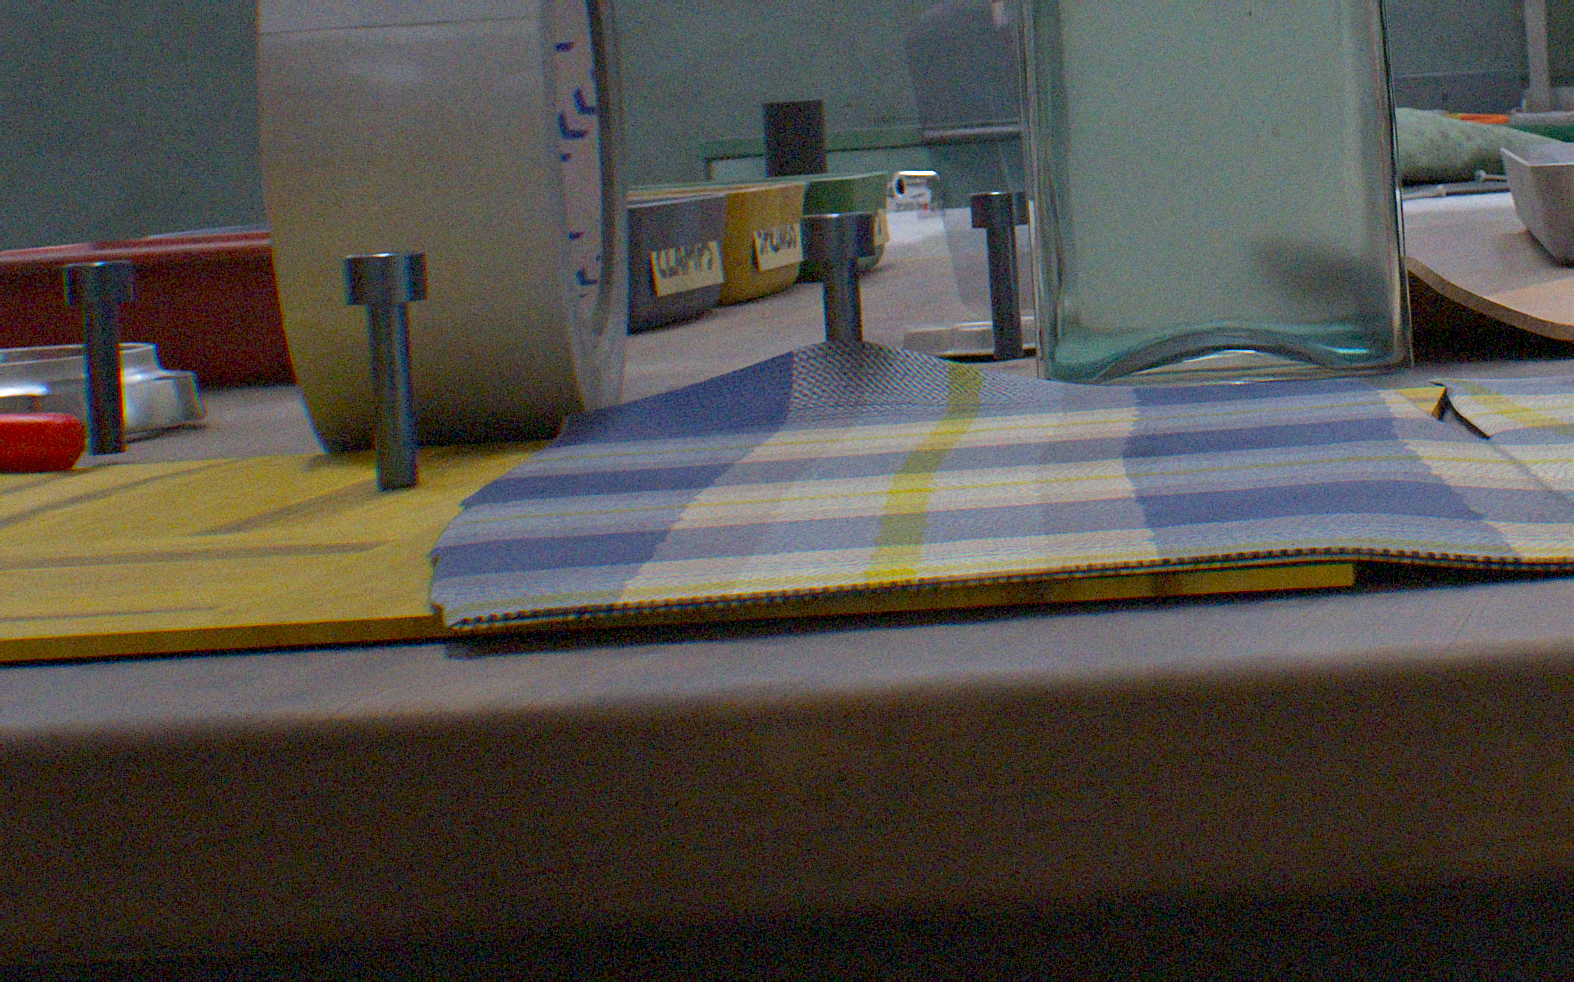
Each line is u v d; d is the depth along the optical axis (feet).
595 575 1.665
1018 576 1.598
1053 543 1.676
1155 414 2.329
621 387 2.749
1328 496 1.791
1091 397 2.488
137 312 3.513
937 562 1.632
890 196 16.736
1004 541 1.696
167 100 19.091
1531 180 4.173
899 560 1.649
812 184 5.047
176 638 1.637
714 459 2.214
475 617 1.582
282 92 2.452
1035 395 2.493
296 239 2.457
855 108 18.855
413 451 2.254
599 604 1.584
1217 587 1.607
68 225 19.123
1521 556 1.606
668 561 1.703
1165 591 1.608
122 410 2.740
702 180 18.906
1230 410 2.323
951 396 2.480
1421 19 18.667
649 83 18.925
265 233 3.911
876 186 5.295
